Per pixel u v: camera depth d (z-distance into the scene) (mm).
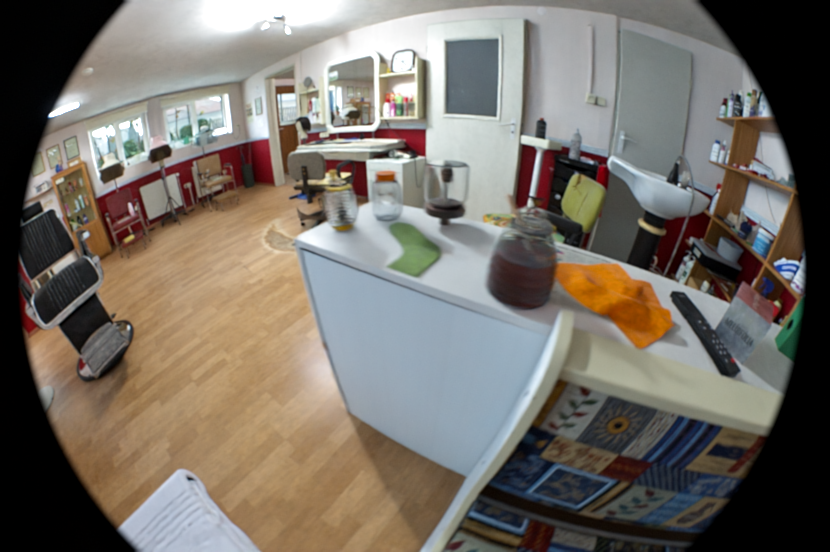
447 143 2405
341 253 517
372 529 594
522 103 1871
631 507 233
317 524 587
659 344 282
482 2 1460
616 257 1984
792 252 379
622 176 1138
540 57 1592
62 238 742
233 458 740
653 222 1110
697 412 164
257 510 583
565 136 1844
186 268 1982
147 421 743
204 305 1548
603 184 1520
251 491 642
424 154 2658
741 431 123
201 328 1355
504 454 319
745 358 191
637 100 1280
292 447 838
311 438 885
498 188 2339
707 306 335
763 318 164
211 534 394
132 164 2485
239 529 489
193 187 3698
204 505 485
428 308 452
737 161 792
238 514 548
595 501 273
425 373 552
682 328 299
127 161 2478
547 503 333
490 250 526
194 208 3754
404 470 795
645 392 205
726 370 189
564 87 1630
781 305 460
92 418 596
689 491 167
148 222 3044
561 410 279
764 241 552
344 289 564
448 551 299
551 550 263
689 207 815
